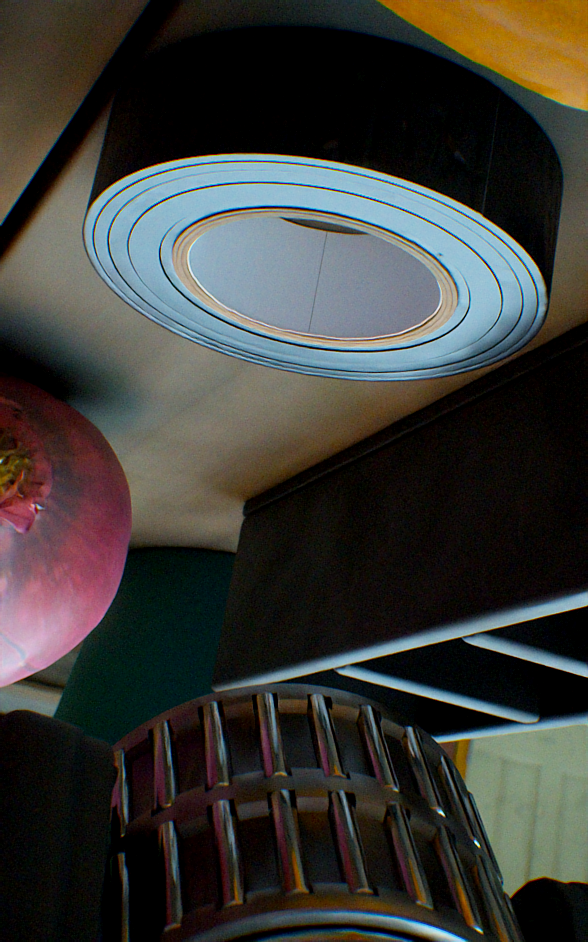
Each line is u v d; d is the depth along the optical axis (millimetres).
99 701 405
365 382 285
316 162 175
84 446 290
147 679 402
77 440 289
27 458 271
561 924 144
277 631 326
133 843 132
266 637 331
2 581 272
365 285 225
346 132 176
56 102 207
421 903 121
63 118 211
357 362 229
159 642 407
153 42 192
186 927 118
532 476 245
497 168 184
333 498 319
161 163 181
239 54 182
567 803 4409
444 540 267
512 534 246
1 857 117
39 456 273
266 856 125
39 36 193
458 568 259
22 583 274
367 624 286
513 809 4320
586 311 241
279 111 177
